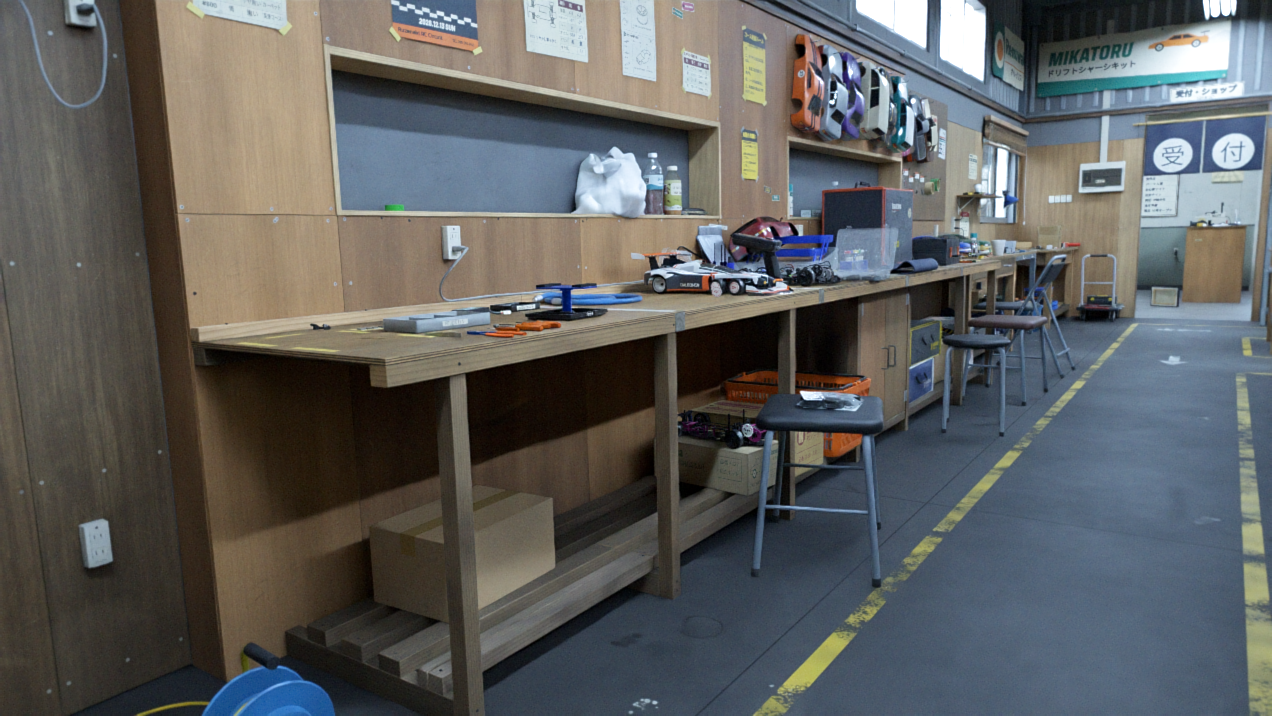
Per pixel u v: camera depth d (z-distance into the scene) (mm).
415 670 1899
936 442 3823
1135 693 1728
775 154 3931
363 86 2228
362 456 2128
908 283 3695
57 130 1661
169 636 1906
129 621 1833
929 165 6378
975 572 2360
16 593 1654
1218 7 7639
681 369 3366
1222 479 3156
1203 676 1786
